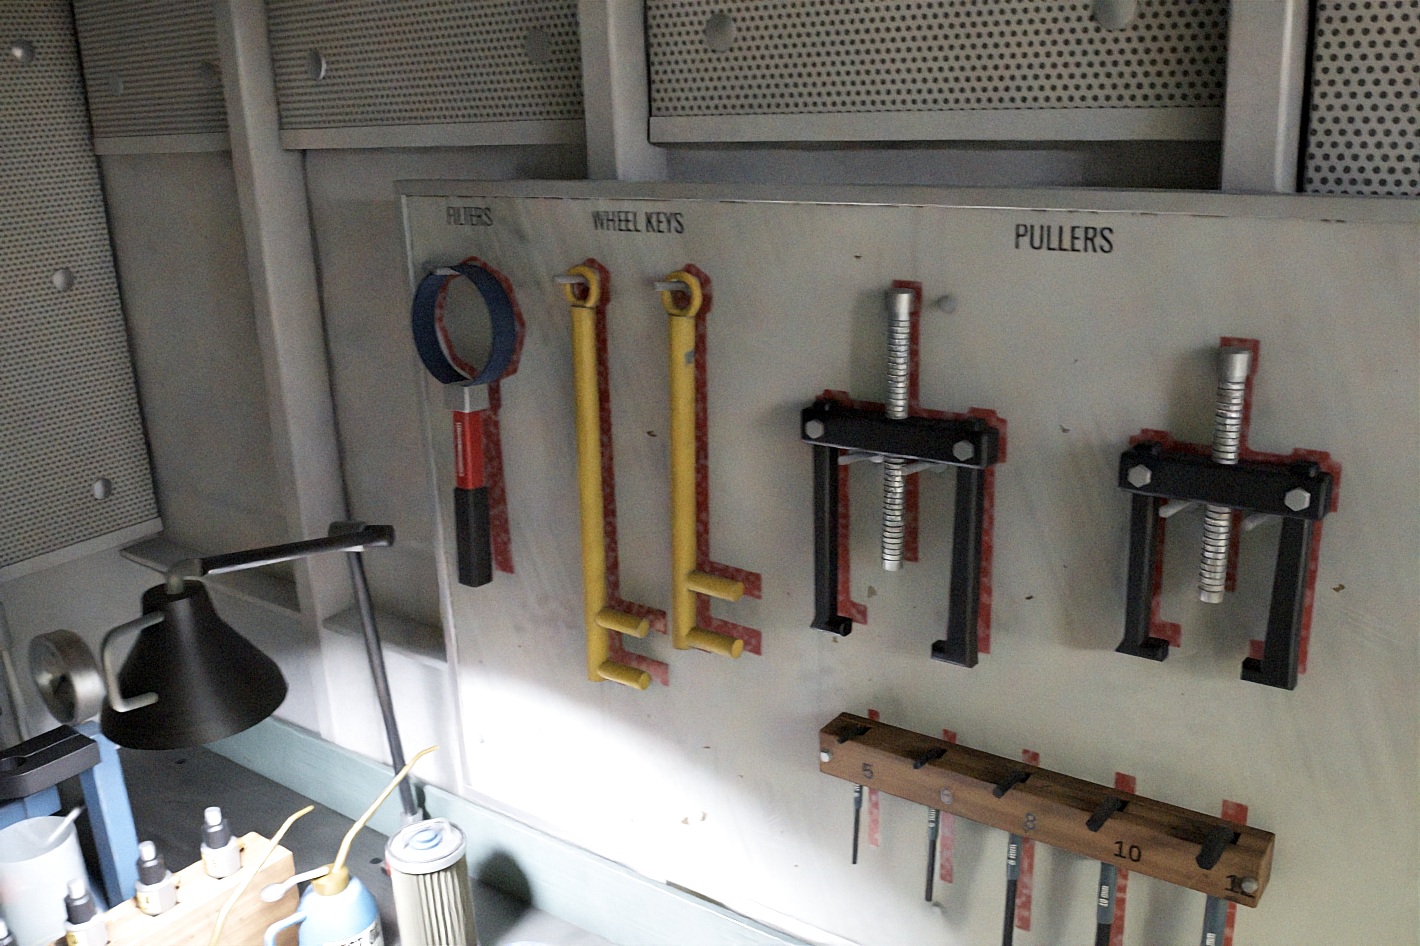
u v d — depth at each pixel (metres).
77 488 1.773
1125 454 0.830
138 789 1.721
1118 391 0.851
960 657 0.941
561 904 1.411
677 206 1.030
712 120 1.072
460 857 1.302
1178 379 0.824
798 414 1.014
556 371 1.163
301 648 1.754
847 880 1.118
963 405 0.924
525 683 1.312
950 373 0.923
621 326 1.101
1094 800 0.918
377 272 1.438
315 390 1.526
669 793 1.226
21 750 1.303
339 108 1.357
